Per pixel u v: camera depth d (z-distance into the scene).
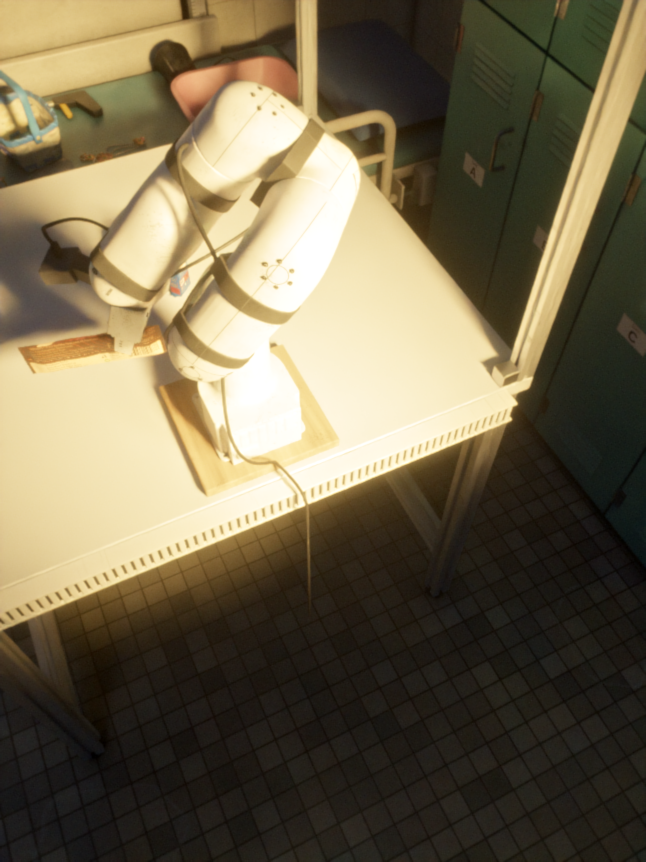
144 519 1.008
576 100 1.425
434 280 1.280
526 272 1.774
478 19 1.604
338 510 1.982
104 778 1.600
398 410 1.118
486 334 1.208
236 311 0.714
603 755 1.634
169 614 1.813
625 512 1.753
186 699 1.697
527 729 1.665
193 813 1.562
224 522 1.011
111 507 1.019
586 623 1.808
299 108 1.536
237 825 1.550
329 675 1.730
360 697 1.703
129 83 2.164
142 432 1.091
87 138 2.007
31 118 1.784
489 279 1.937
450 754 1.633
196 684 1.716
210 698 1.698
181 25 2.162
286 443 1.057
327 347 1.190
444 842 1.535
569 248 0.951
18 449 1.072
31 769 1.609
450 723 1.671
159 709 1.684
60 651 1.545
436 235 2.107
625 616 1.819
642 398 1.555
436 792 1.589
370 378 1.153
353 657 1.755
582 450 1.820
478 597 1.844
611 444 1.709
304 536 1.937
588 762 1.626
